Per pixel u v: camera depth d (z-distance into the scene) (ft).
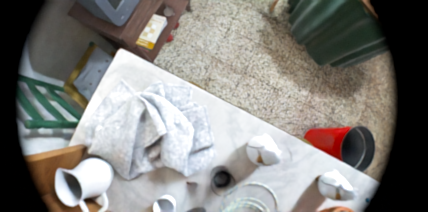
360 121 4.717
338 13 3.096
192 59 4.854
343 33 3.314
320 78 4.852
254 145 1.337
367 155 3.241
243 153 1.550
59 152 1.198
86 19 2.616
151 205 1.481
